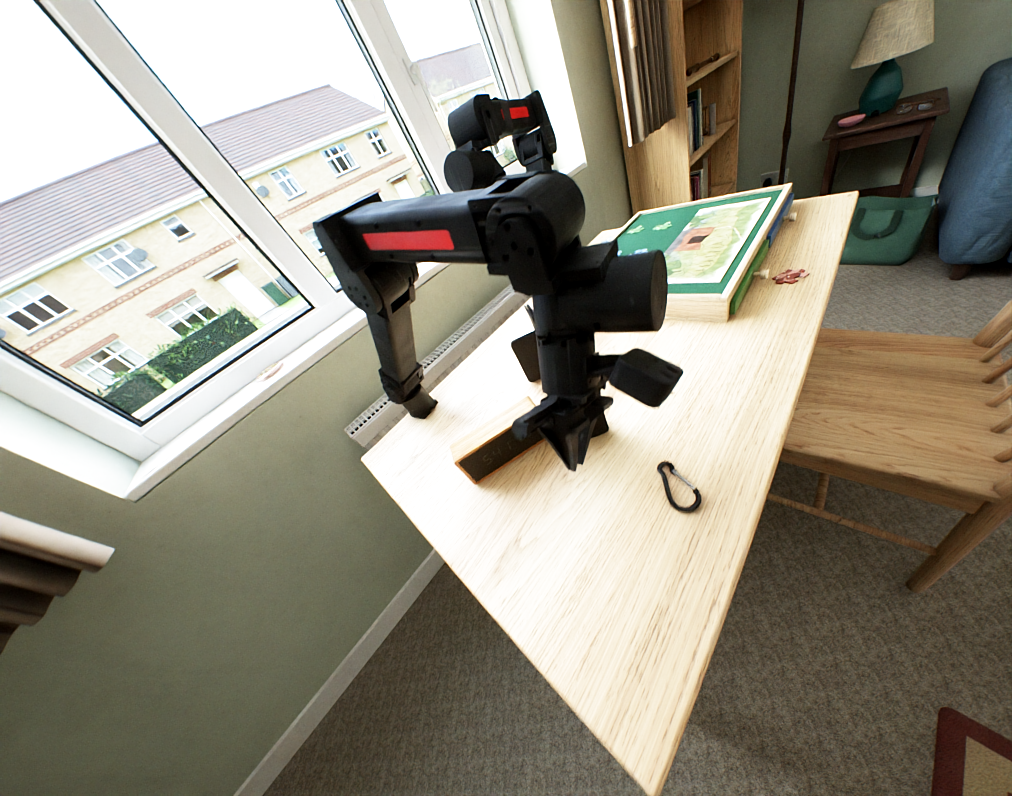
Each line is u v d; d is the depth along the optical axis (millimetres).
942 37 1204
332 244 309
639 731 226
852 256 1439
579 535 352
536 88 1176
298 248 814
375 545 977
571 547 346
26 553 336
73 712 562
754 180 1960
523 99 590
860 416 571
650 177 1409
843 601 702
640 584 294
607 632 278
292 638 851
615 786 642
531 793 681
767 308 489
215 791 785
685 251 643
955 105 1302
